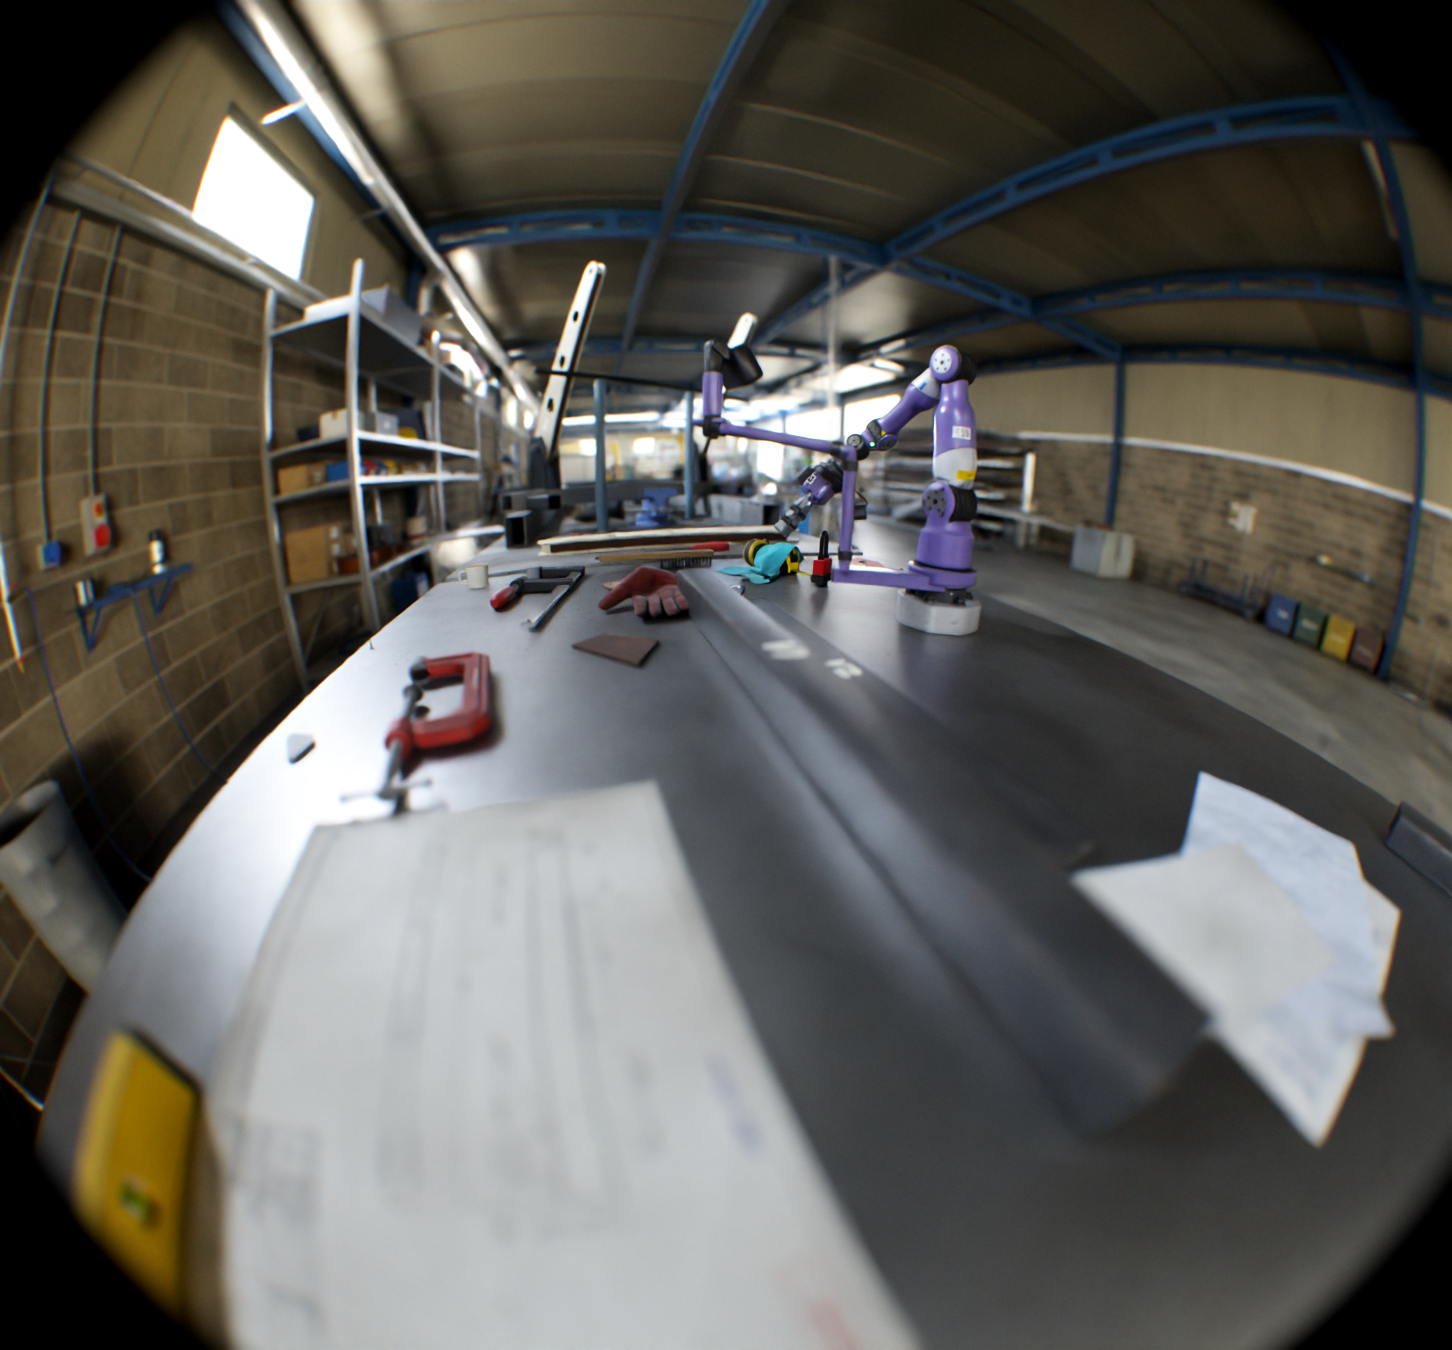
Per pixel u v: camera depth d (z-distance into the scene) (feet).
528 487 12.116
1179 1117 0.343
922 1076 0.538
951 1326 0.174
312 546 7.236
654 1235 0.321
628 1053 0.577
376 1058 0.464
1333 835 0.767
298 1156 0.253
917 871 0.812
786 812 1.148
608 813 1.117
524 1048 0.556
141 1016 0.262
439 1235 0.246
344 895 0.751
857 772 1.009
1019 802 1.106
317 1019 0.482
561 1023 0.610
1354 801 0.868
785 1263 0.291
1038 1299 0.173
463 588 3.418
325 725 1.394
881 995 0.683
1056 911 0.594
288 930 0.622
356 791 0.999
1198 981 0.557
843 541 2.411
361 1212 0.227
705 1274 0.275
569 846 1.000
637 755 1.365
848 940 0.797
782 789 1.235
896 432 2.611
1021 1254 0.246
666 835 1.056
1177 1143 0.305
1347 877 0.605
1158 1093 0.398
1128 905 0.780
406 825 0.992
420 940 0.703
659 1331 0.193
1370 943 0.397
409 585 10.768
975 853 0.730
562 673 1.898
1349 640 11.613
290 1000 0.490
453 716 1.349
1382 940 0.379
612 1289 0.240
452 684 1.770
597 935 0.786
